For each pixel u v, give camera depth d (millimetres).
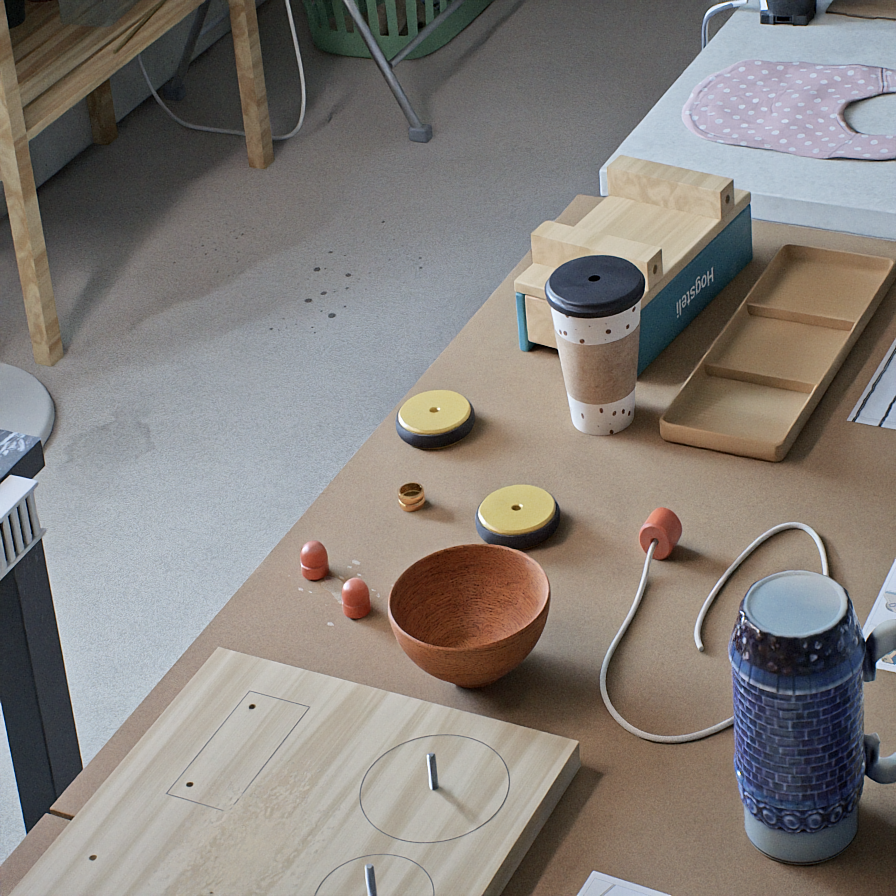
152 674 3149
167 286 4015
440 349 3750
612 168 2197
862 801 1604
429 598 1787
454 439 2010
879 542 1839
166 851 1609
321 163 4332
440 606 1790
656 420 2013
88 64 3895
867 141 2375
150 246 4140
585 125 4342
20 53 3962
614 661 1755
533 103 4441
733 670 1534
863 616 1767
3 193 4286
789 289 2160
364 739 1682
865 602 1780
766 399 2015
